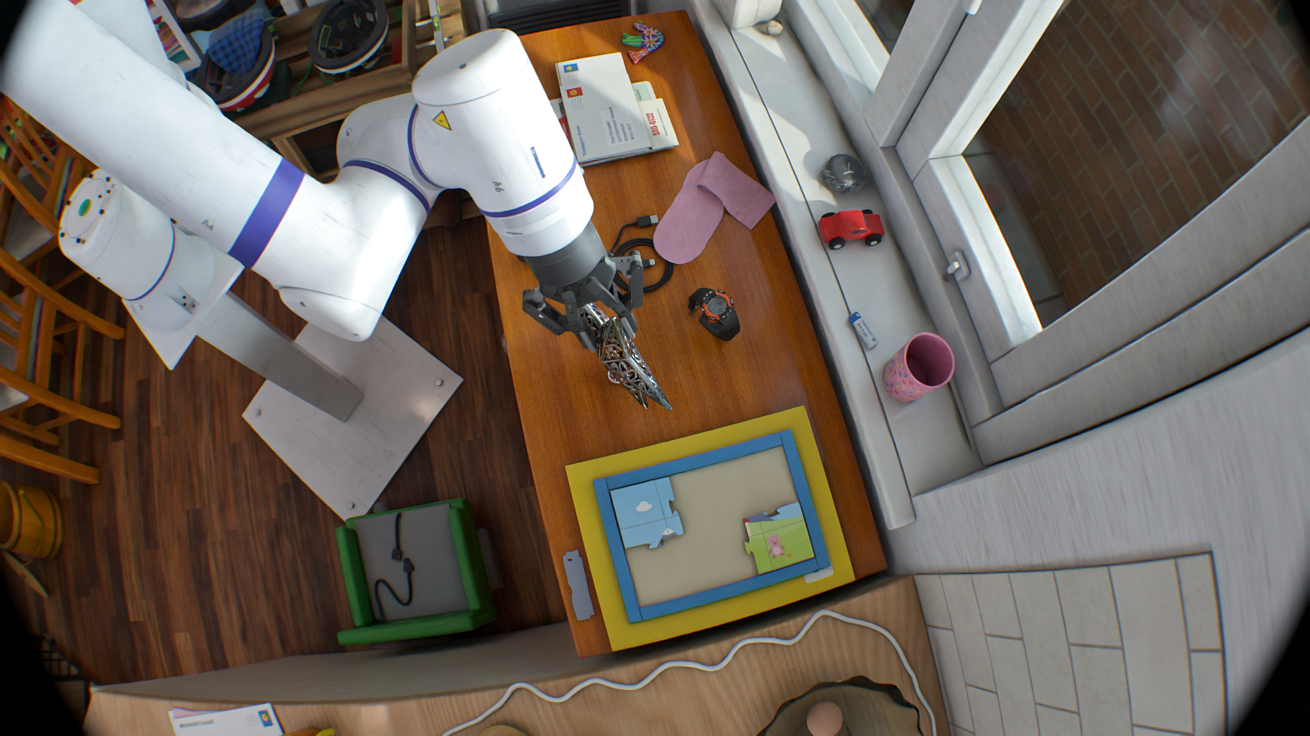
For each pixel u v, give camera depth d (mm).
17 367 1097
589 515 765
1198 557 265
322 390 1455
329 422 1632
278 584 1460
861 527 783
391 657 1187
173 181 379
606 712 652
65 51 280
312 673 967
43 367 1230
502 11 1470
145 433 1576
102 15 422
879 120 798
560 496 785
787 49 954
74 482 1476
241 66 1099
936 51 636
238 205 418
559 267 597
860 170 836
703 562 746
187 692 672
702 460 787
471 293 1804
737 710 658
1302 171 235
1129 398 448
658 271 902
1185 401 296
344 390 1555
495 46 451
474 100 454
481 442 1652
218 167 400
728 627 791
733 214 938
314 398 1436
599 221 927
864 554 770
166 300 811
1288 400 199
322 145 1334
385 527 1417
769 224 937
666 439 818
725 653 685
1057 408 558
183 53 1699
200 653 1343
